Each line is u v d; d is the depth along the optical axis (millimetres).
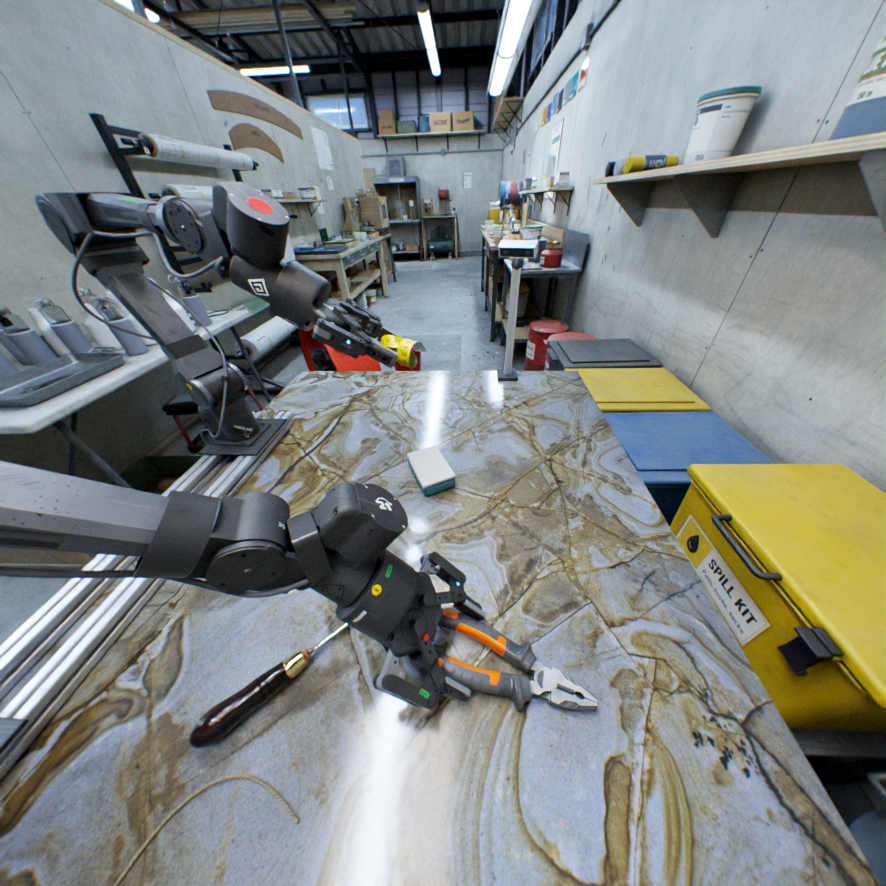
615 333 1844
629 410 1098
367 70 6332
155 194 1693
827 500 616
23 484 169
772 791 275
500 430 717
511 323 828
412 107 6763
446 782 285
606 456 634
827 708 461
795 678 497
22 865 256
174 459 1686
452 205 7718
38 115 1416
